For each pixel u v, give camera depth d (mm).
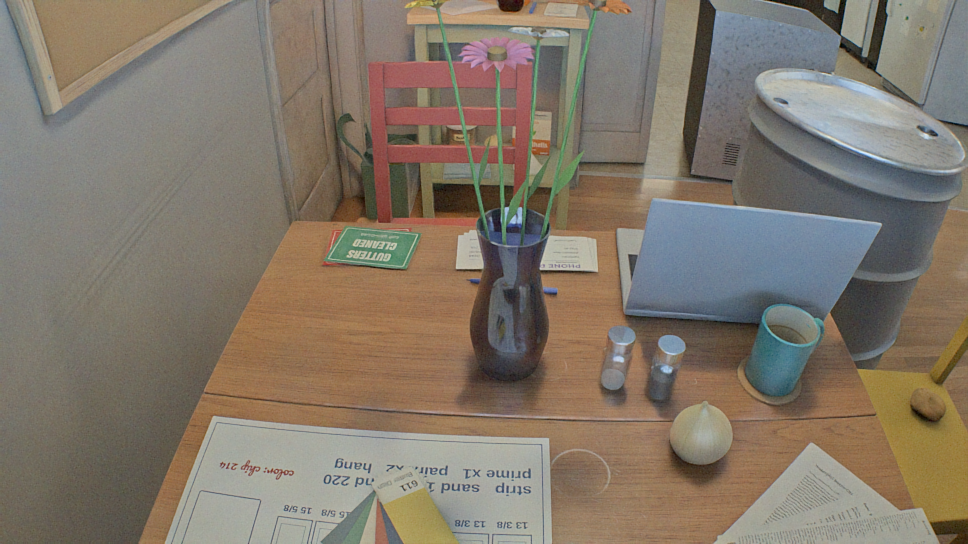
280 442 692
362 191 2626
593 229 2457
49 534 667
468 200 2622
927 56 3685
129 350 915
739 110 2586
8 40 573
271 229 1564
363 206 2575
